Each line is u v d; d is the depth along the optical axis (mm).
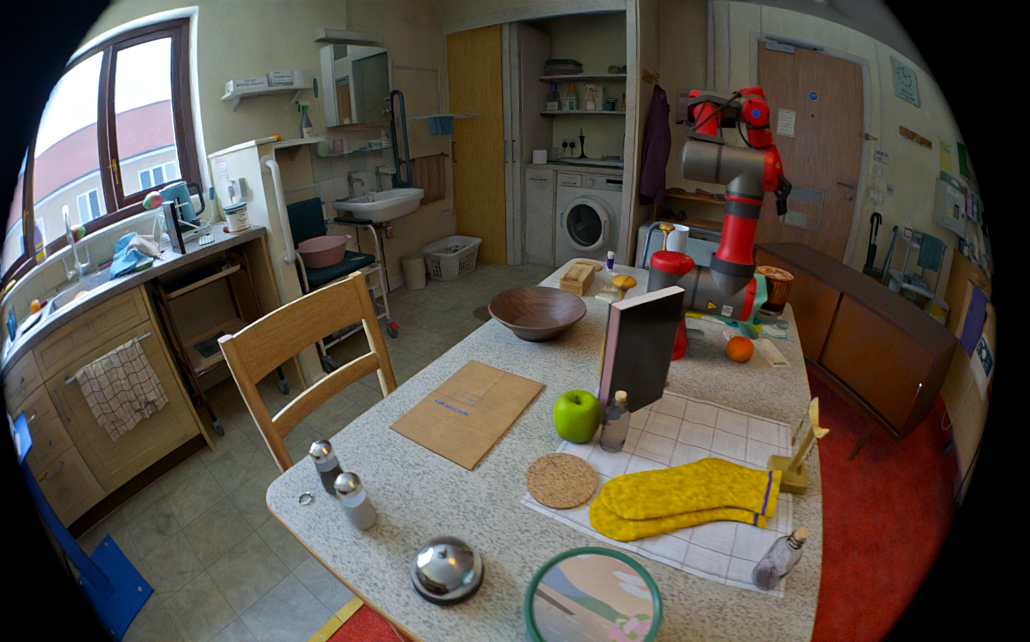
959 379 857
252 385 697
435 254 3024
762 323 889
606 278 1178
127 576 786
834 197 2284
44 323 730
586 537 432
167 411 1255
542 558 411
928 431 1208
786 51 1999
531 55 2782
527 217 3294
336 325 911
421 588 357
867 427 1176
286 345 797
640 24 2050
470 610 354
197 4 1196
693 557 386
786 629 270
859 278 1415
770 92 2257
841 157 2126
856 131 1957
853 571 796
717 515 427
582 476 512
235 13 1418
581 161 2820
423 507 481
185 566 940
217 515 1171
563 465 532
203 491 1261
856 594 706
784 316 921
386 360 1022
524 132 2975
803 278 1557
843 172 2162
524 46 2668
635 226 2788
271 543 1104
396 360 2155
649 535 417
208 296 1823
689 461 523
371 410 661
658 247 1567
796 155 2346
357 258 2071
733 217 618
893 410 1059
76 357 868
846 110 1939
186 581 888
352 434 606
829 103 2006
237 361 669
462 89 2940
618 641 256
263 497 1280
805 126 2208
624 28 2639
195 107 1516
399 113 2672
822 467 1254
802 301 1579
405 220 3031
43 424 699
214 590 892
